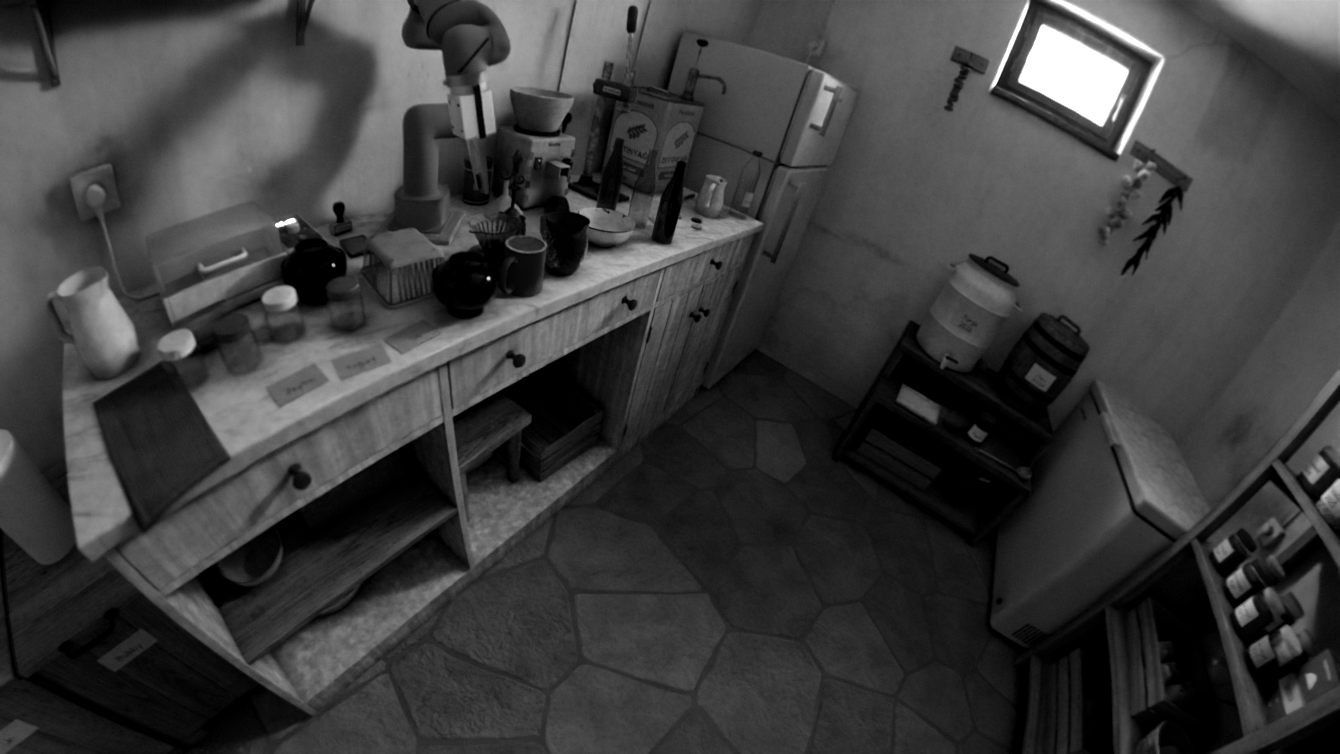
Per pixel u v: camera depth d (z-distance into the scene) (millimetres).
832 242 2190
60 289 312
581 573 1373
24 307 339
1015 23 1326
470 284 714
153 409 412
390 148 947
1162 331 1478
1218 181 1112
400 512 928
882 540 1803
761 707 1177
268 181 725
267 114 646
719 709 1148
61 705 279
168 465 374
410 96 909
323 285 653
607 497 1628
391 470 939
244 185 681
